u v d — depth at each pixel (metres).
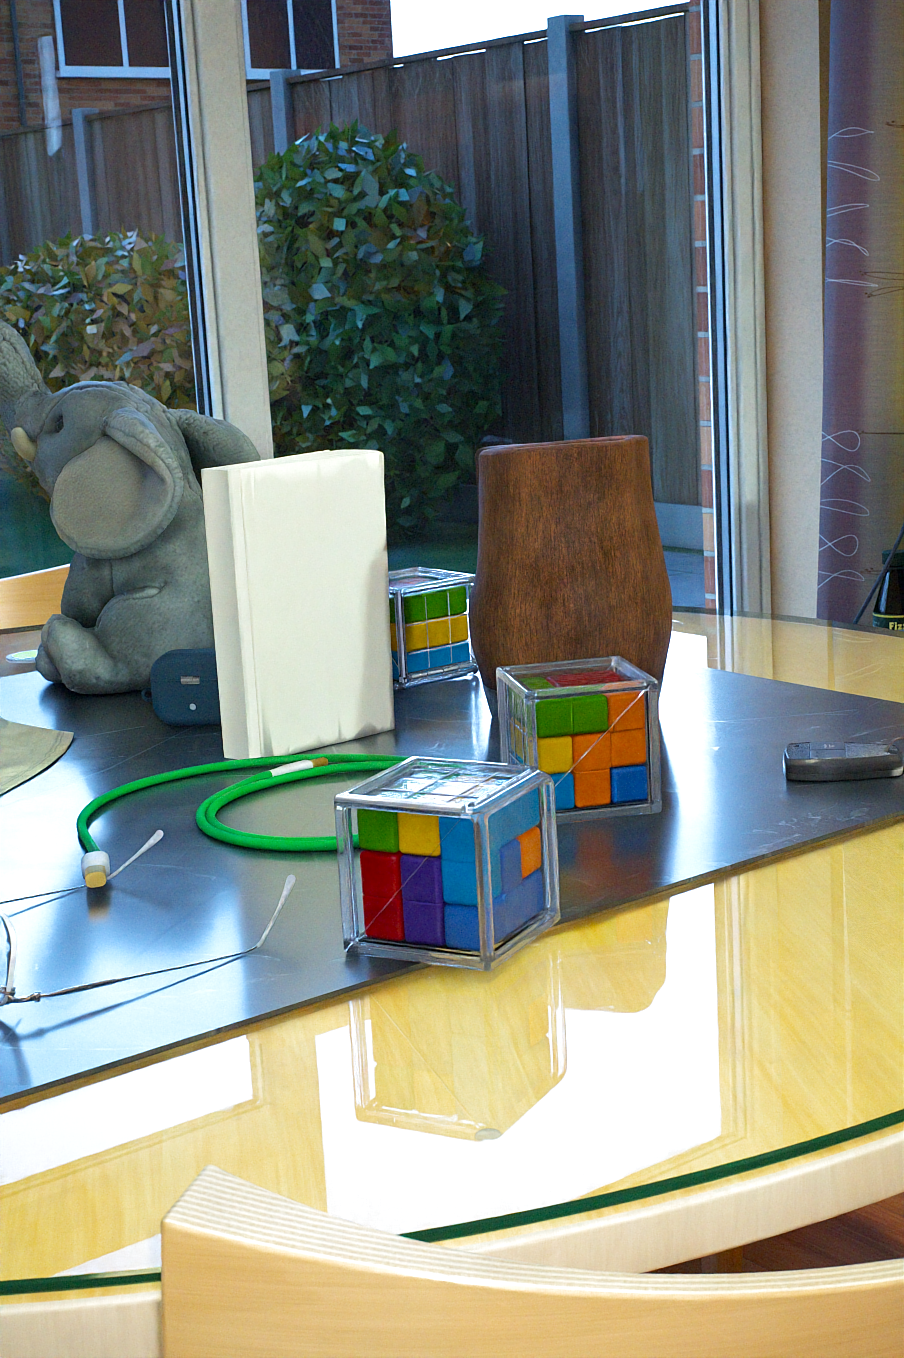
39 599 1.887
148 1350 0.609
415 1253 0.543
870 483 3.116
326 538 1.216
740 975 0.842
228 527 1.179
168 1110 0.739
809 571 3.262
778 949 0.870
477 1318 0.538
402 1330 0.542
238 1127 0.721
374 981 0.835
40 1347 0.606
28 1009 0.821
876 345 3.062
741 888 0.955
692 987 0.832
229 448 1.472
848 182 3.018
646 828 1.027
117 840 1.058
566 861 0.979
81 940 0.903
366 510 1.232
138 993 0.832
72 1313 0.604
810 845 1.016
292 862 1.002
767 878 0.967
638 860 0.974
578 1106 0.723
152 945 0.890
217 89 2.586
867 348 3.066
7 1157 0.707
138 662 1.405
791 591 3.301
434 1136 0.705
